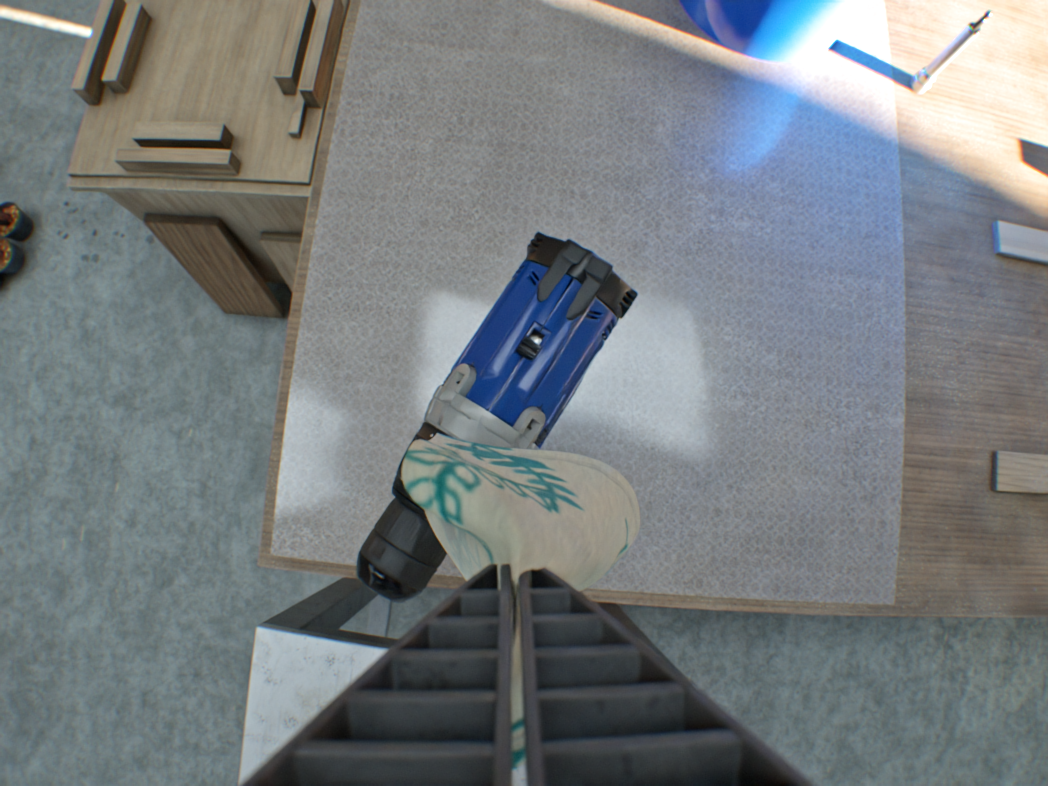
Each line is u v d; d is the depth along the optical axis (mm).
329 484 626
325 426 632
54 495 1379
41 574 1356
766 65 700
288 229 1111
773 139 688
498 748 84
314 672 593
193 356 1432
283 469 626
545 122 679
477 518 157
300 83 865
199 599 1369
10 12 1524
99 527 1376
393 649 112
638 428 644
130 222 1463
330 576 1388
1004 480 644
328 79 921
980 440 659
